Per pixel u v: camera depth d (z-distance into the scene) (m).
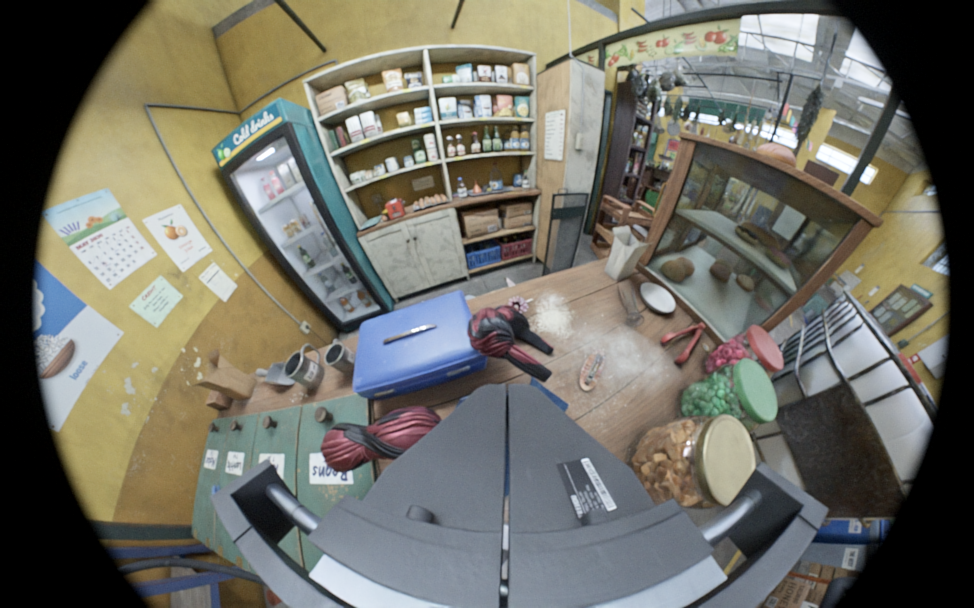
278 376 0.301
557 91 0.697
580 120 0.778
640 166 1.529
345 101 0.535
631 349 0.318
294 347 0.892
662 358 0.289
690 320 0.338
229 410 0.190
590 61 0.513
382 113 0.804
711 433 0.084
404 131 0.858
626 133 1.199
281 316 0.831
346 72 0.405
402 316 0.329
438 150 1.112
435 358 0.263
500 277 1.921
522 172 1.545
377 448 0.128
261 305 0.663
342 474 0.173
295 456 0.172
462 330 0.297
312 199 0.677
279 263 0.781
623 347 0.325
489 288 1.808
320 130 0.574
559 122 0.850
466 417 0.061
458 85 0.705
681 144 0.202
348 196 1.010
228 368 0.196
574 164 1.024
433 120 0.907
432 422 0.169
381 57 0.405
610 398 0.261
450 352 0.269
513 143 1.168
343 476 0.171
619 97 0.976
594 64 0.512
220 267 0.364
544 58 0.717
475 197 1.361
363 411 0.259
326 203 0.775
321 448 0.119
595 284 0.466
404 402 0.288
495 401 0.072
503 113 0.963
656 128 1.670
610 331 0.358
